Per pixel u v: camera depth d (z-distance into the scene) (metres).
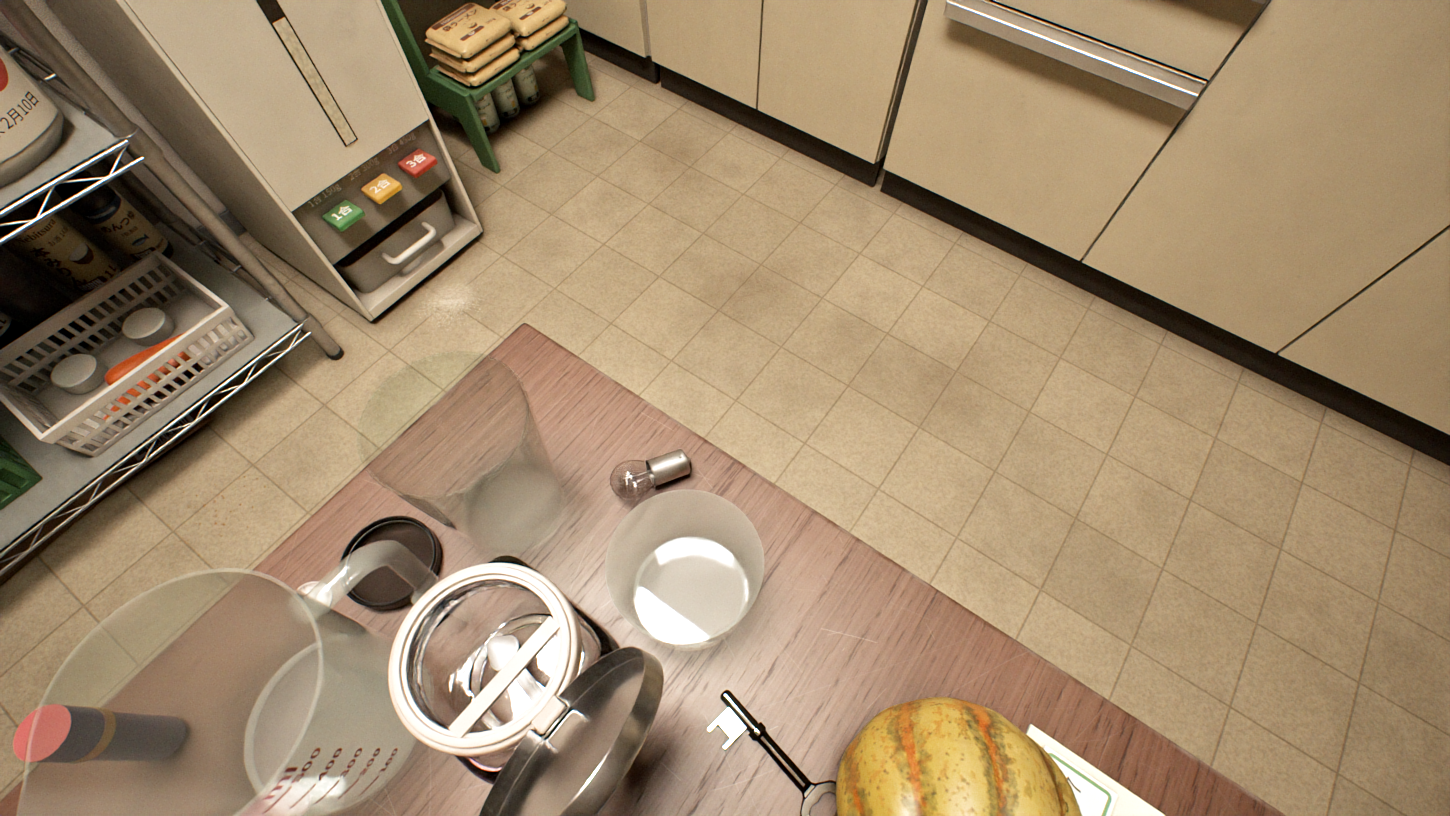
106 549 1.057
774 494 0.373
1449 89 0.795
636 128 1.571
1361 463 1.167
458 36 1.267
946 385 1.233
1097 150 1.099
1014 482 1.139
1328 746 0.945
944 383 1.235
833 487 1.129
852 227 1.424
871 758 0.245
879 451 1.164
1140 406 1.217
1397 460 1.171
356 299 1.202
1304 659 1.003
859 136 1.367
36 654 0.978
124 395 0.982
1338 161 0.916
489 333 1.274
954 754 0.230
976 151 1.233
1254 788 0.918
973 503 1.119
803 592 0.346
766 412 1.198
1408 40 0.786
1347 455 1.174
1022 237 1.345
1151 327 1.307
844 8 1.180
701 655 0.330
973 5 1.028
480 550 0.354
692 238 1.401
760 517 0.366
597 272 1.352
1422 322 1.001
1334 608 1.041
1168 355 1.274
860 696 0.322
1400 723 0.961
